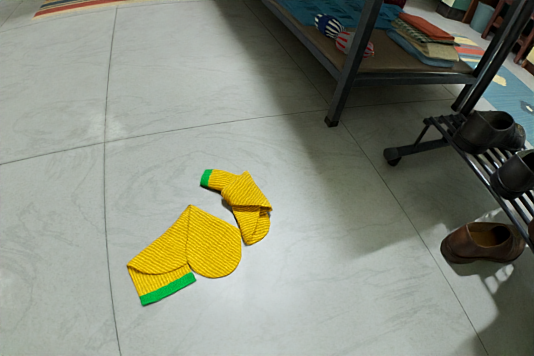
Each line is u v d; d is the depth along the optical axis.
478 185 0.704
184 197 0.562
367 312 0.461
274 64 0.927
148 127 0.670
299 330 0.432
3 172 0.526
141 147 0.628
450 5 1.775
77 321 0.383
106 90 0.743
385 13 0.963
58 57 0.834
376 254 0.537
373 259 0.529
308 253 0.522
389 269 0.519
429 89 1.000
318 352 0.412
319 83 0.890
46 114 0.656
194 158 0.628
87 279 0.429
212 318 0.427
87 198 0.526
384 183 0.657
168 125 0.683
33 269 0.417
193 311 0.429
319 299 0.469
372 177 0.664
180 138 0.660
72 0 1.182
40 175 0.539
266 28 1.113
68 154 0.586
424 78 0.729
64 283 0.415
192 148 0.646
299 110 0.785
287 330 0.430
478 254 0.511
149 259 0.460
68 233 0.473
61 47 0.878
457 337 0.439
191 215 0.522
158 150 0.629
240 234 0.522
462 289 0.503
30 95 0.697
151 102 0.730
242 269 0.487
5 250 0.424
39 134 0.610
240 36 1.035
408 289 0.495
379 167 0.689
